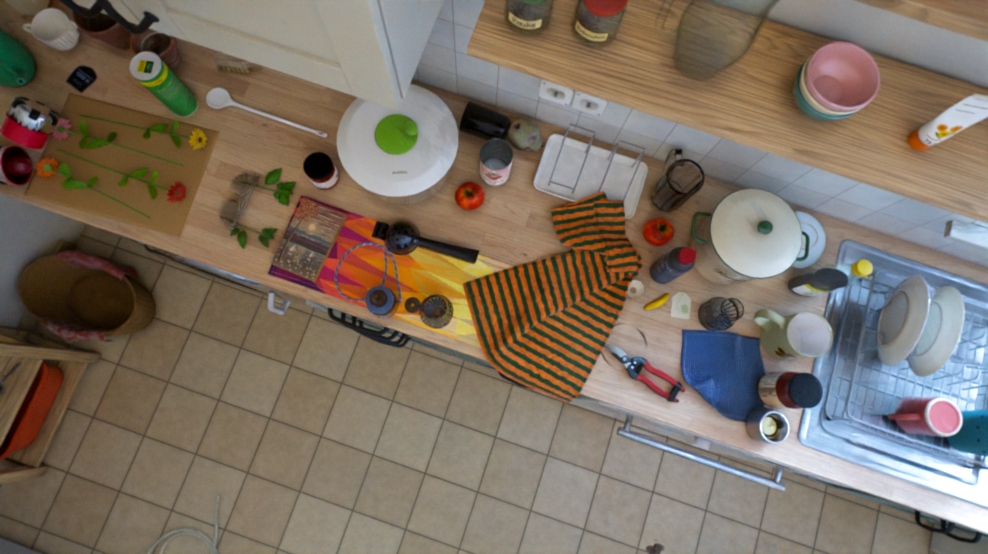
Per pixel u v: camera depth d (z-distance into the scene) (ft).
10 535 6.837
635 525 7.043
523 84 4.373
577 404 7.307
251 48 2.748
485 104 4.844
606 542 6.996
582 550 6.971
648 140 4.549
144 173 4.627
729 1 3.002
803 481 7.196
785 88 2.916
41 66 4.806
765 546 7.035
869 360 4.520
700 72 2.921
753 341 4.504
